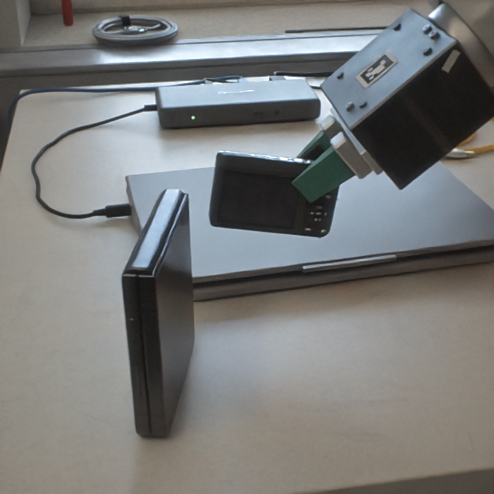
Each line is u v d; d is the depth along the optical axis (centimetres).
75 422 53.4
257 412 54.2
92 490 48.2
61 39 133.5
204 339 61.5
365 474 49.2
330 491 48.3
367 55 59.3
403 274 69.7
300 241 69.7
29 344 61.0
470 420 53.4
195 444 51.5
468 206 75.5
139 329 47.5
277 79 110.0
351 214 74.2
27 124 101.9
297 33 136.4
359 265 68.4
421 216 73.8
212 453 50.8
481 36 53.0
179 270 53.1
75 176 87.9
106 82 122.5
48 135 98.5
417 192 78.2
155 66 122.6
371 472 49.3
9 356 59.7
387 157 54.6
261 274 65.8
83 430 52.7
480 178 87.0
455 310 64.8
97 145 95.7
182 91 103.5
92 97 110.9
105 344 61.0
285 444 51.5
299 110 100.9
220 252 68.1
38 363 59.0
